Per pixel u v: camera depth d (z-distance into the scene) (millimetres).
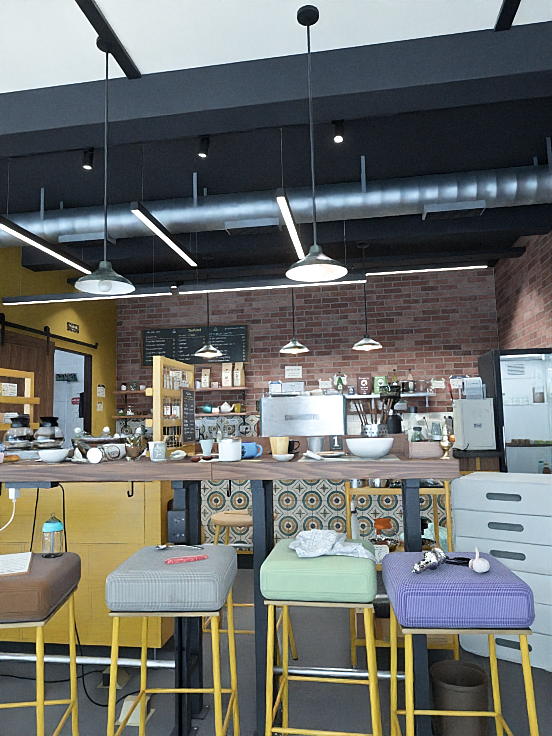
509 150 3592
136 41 2477
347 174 3887
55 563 1759
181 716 2005
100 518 2661
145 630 1947
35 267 5188
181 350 6942
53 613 1661
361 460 1932
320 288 6741
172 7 2279
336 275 2289
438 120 3204
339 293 6696
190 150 3486
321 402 4353
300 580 1688
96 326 6571
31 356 5156
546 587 2478
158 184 3974
